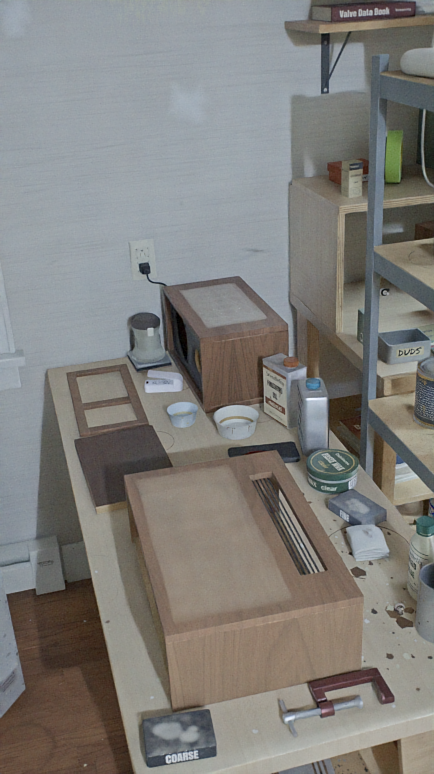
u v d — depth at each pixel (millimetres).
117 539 1647
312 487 1766
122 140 2216
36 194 2217
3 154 2153
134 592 1503
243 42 2190
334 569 1298
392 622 1400
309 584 1270
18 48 2058
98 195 2260
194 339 2132
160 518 1444
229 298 2236
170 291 2310
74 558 2718
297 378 1953
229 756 1179
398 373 1970
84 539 1655
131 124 2204
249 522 1420
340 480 1726
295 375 1946
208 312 2152
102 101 2161
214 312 2150
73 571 2739
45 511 2634
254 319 2093
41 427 2508
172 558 1344
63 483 2608
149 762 1161
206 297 2252
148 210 2313
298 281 2422
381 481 2112
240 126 2281
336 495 1743
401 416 1825
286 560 1324
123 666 1344
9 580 2615
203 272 2433
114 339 2449
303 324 2496
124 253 2347
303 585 1269
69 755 2139
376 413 1843
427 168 2354
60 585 2672
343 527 1643
